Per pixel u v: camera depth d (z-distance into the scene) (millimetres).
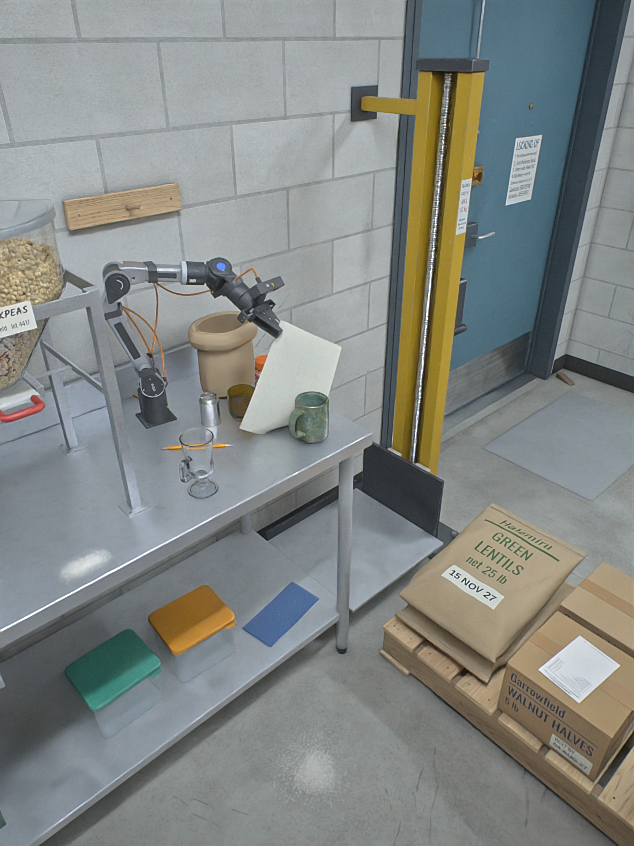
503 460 3106
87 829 1664
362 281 2366
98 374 1748
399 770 1792
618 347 3654
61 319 1629
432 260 2034
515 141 2886
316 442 1617
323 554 2343
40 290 1099
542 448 3178
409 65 2093
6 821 1496
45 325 1176
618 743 1639
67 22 1377
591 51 2987
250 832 1655
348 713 1945
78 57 1419
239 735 1886
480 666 1856
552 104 2973
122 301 1727
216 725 1914
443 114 1810
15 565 1251
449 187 1872
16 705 1757
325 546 2380
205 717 1738
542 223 3340
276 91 1799
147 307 1787
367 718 1930
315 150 1976
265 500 1470
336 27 1852
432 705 1966
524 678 1670
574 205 3312
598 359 3773
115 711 1633
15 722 1713
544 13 2669
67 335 1657
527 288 3505
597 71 3000
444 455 3147
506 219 3088
